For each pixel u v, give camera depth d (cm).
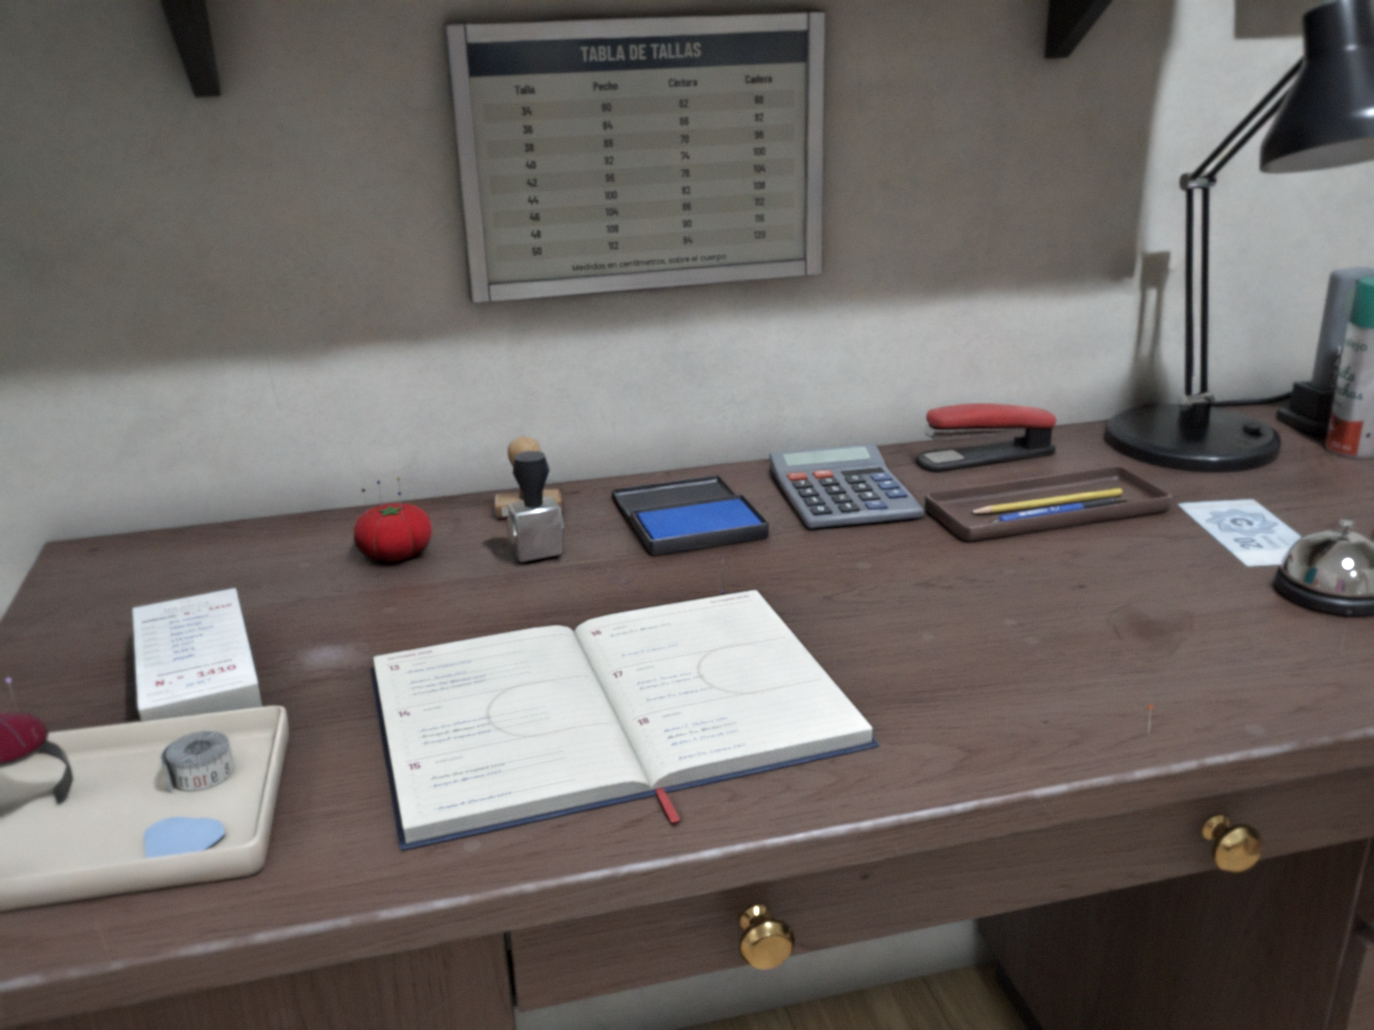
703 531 107.5
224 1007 68.2
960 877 78.2
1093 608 95.5
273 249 108.7
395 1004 71.0
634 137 112.0
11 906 66.6
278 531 113.6
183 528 114.8
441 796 73.3
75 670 90.9
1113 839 80.2
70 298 106.1
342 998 70.0
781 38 111.9
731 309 121.2
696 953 75.2
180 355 110.1
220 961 64.5
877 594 98.6
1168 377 136.6
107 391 109.8
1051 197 125.0
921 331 127.1
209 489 115.3
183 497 115.0
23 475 110.7
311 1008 69.7
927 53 116.4
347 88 105.3
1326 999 95.7
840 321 124.5
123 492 113.4
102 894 67.4
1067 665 87.7
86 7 98.4
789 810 73.2
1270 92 109.1
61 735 79.1
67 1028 66.3
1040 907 141.7
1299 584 95.1
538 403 120.0
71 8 98.2
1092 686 85.0
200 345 110.2
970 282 126.4
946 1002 158.1
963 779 75.6
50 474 111.2
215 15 100.8
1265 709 81.8
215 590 102.6
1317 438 128.6
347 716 84.1
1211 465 120.4
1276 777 78.6
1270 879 100.6
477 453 120.3
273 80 103.6
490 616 97.0
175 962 63.8
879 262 123.1
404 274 112.2
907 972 161.5
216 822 72.5
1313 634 90.8
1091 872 80.9
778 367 124.7
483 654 88.8
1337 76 99.0
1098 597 97.1
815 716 80.2
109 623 97.6
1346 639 90.0
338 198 108.4
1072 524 109.3
